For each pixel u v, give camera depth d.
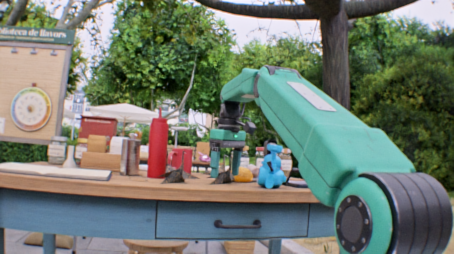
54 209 0.648
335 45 4.445
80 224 0.660
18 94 2.394
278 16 4.979
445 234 0.215
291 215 0.788
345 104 4.434
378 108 4.611
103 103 37.851
